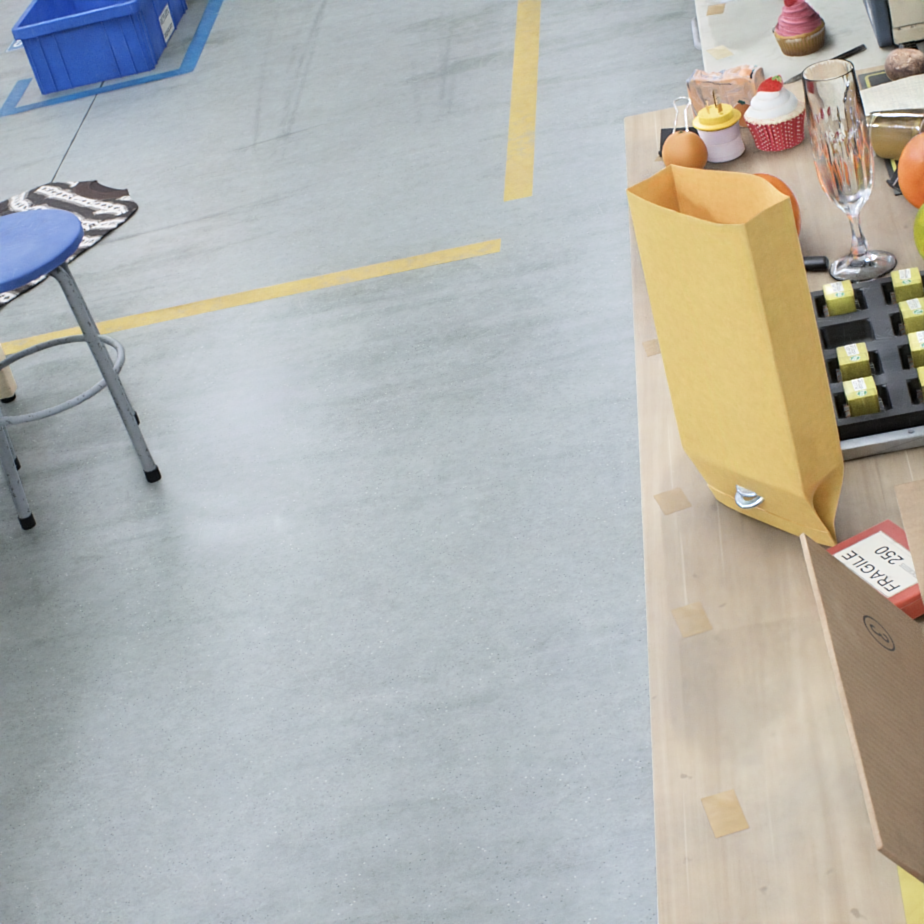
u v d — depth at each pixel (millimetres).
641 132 2557
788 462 1696
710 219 1711
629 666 3044
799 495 1710
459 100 5050
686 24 5119
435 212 4535
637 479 3456
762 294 1620
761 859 1460
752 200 1673
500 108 4945
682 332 1718
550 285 4114
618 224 4270
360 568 3433
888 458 1838
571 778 2867
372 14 5746
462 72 5204
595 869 2703
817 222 2246
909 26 2697
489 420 3733
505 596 3267
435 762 2967
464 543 3421
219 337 4278
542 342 3927
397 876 2784
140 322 4431
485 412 3760
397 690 3131
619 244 4192
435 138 4885
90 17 5719
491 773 2917
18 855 3012
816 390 1683
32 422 4164
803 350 1664
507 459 3607
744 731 1580
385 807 2910
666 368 1768
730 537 1796
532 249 4268
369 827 2882
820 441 1702
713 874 1459
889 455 1842
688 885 1456
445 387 3872
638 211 1686
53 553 3712
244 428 3928
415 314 4150
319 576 3442
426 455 3684
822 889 1420
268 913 2782
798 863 1447
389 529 3511
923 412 1846
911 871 1116
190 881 2875
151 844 2963
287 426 3894
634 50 5054
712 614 1712
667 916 1435
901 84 2464
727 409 1722
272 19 5924
